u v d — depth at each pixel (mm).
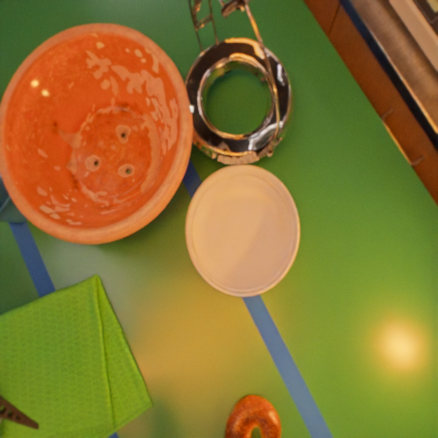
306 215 719
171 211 731
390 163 730
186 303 700
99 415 659
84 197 723
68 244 728
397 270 695
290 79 707
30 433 658
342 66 769
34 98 672
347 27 861
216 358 681
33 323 692
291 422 658
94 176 737
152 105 714
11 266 725
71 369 675
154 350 688
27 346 688
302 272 701
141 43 649
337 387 665
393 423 652
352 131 744
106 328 691
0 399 376
